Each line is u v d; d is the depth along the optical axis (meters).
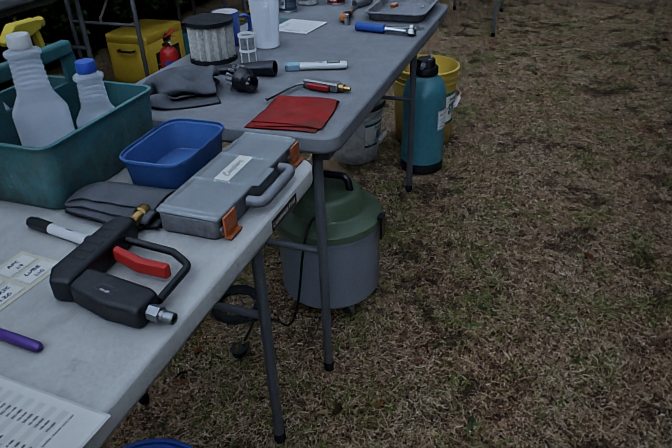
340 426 1.507
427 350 1.712
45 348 0.711
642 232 2.202
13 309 0.774
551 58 3.971
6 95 1.145
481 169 2.661
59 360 0.693
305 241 1.607
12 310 0.772
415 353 1.715
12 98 1.158
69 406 0.633
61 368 0.682
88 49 3.030
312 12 2.104
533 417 1.515
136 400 0.679
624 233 2.204
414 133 2.539
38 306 0.777
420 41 1.786
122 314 0.724
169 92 1.379
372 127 2.643
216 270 0.832
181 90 1.378
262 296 1.220
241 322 1.841
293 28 1.911
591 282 1.964
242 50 1.580
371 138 2.674
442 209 2.386
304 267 1.695
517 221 2.295
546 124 3.046
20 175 0.961
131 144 1.053
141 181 1.025
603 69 3.759
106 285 0.752
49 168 0.938
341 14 1.951
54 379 0.668
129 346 0.709
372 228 1.670
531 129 3.013
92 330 0.735
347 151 2.694
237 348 1.702
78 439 0.597
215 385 1.635
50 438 0.599
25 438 0.600
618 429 1.478
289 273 1.758
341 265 1.676
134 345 0.711
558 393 1.576
